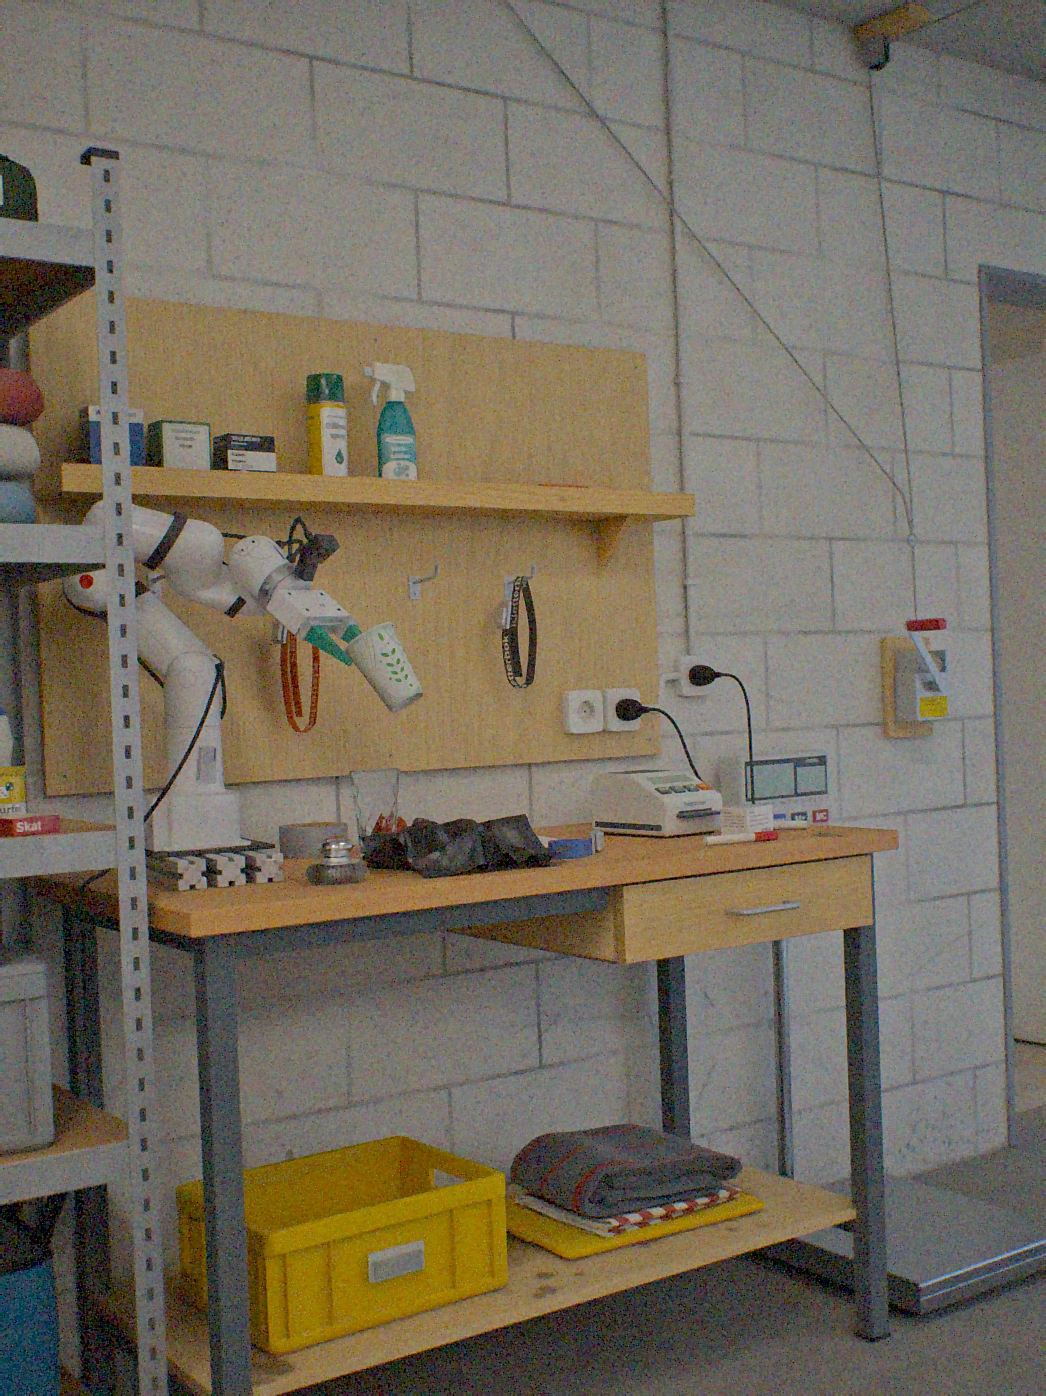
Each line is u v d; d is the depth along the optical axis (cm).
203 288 266.4
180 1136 262.0
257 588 234.9
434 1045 289.5
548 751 302.2
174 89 263.9
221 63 268.7
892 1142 355.9
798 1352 267.0
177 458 252.8
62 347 250.8
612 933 241.0
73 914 244.4
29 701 249.1
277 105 274.5
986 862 374.9
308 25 278.0
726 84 332.6
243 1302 205.4
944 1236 296.9
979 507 375.3
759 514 336.0
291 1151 273.2
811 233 345.8
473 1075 294.1
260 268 272.3
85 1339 246.0
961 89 374.1
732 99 333.5
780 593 339.0
